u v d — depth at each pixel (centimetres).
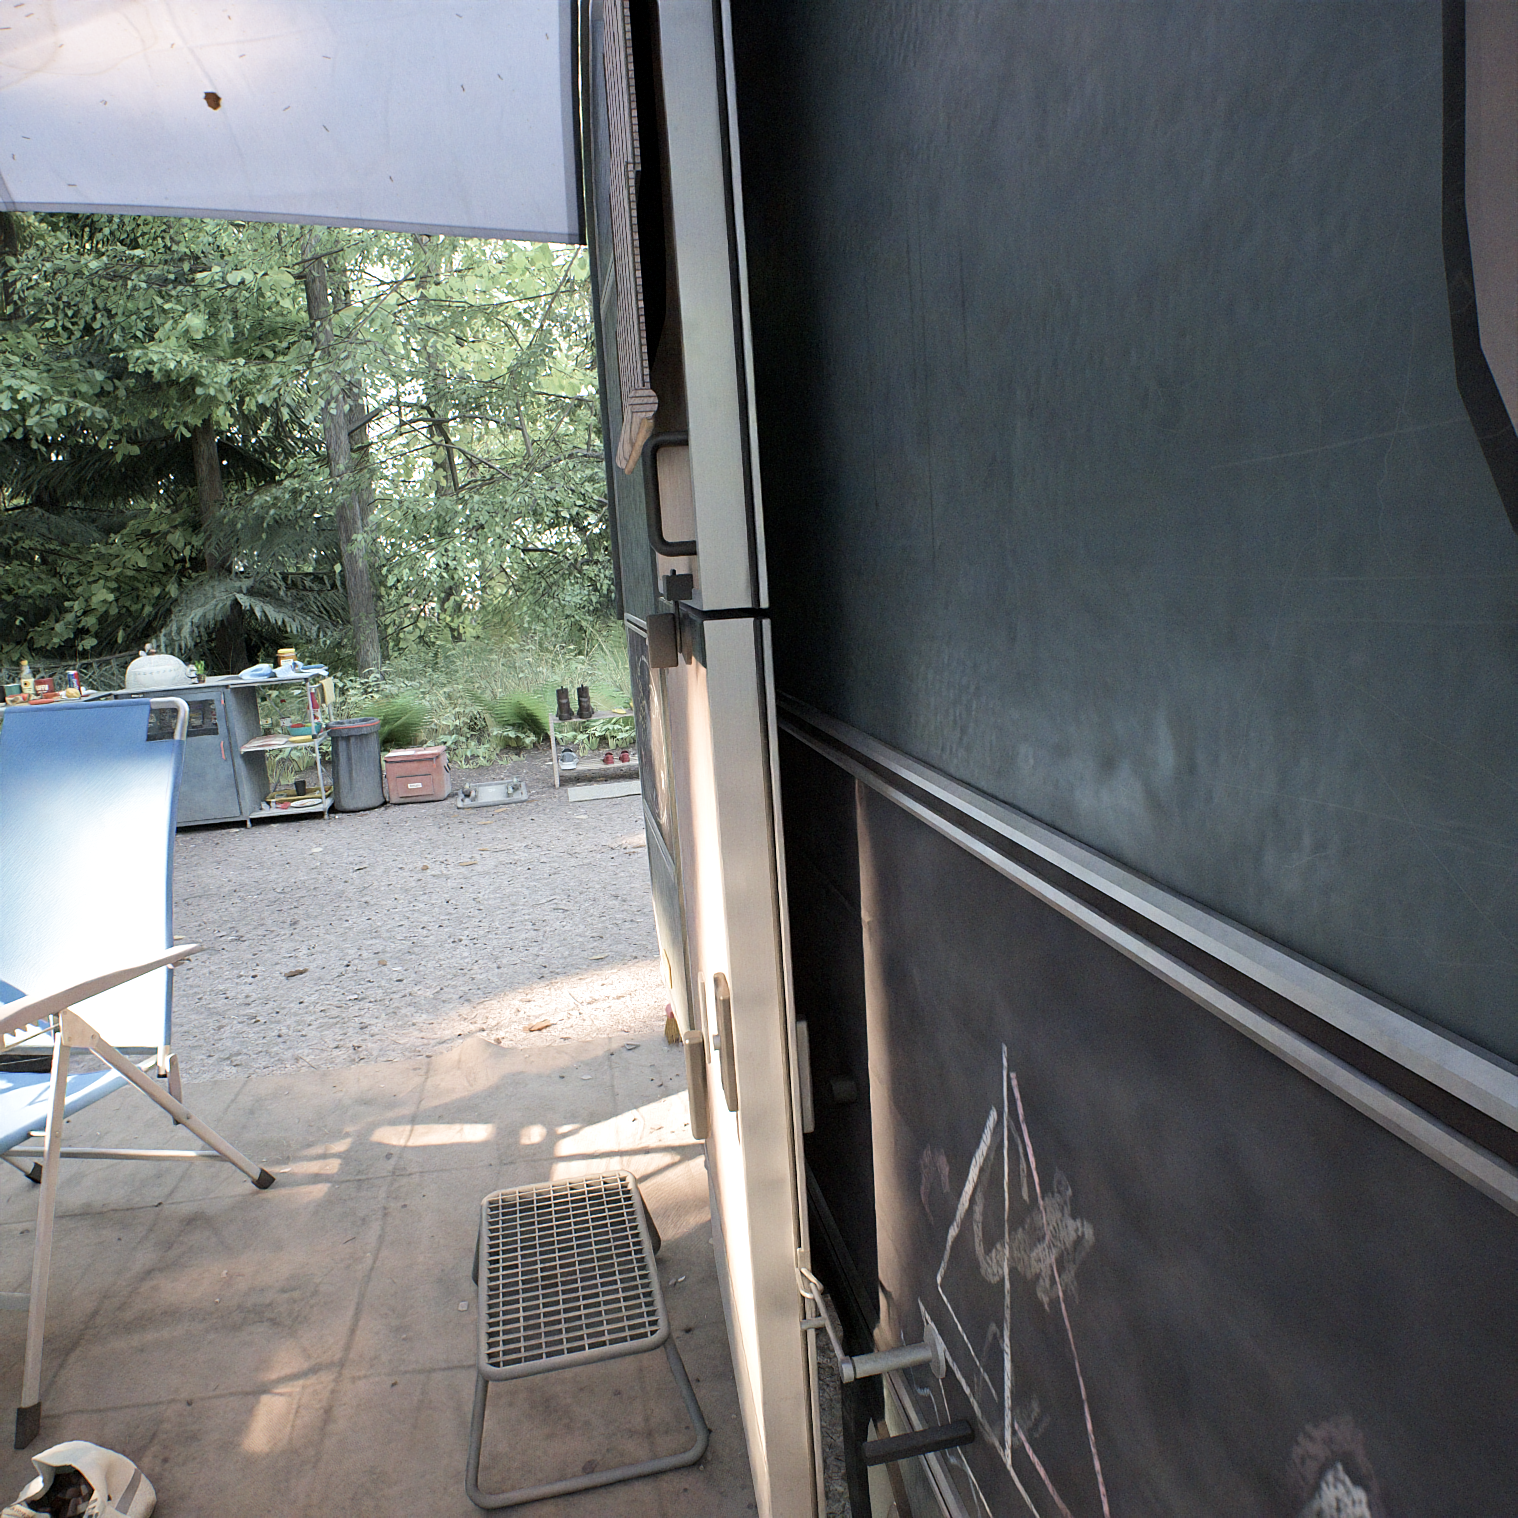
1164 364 31.7
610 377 237.5
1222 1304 33.3
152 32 173.9
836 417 66.4
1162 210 30.8
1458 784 22.6
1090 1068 41.2
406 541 836.1
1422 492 22.7
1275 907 29.2
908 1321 70.7
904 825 61.3
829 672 74.5
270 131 207.0
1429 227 21.6
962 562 48.9
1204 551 30.8
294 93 200.3
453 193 224.7
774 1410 79.2
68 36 168.4
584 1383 170.8
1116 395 34.5
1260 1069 30.5
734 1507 145.5
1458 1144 22.6
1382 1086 25.0
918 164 48.9
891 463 57.1
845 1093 78.4
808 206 67.6
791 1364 78.7
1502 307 19.3
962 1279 58.8
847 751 69.9
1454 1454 24.0
